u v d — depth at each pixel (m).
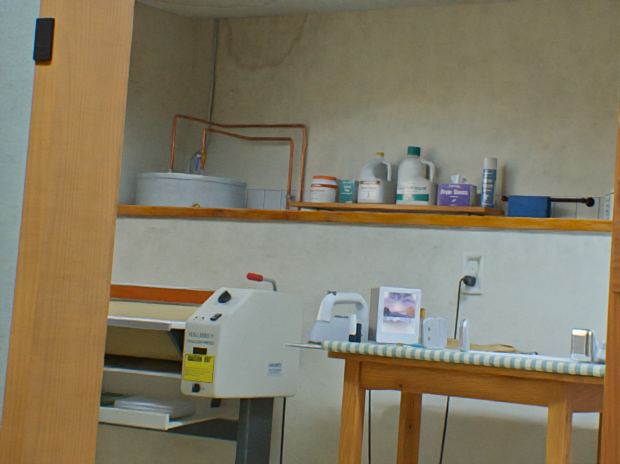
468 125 7.417
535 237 4.302
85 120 2.265
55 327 2.218
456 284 4.424
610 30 7.063
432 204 7.381
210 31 8.379
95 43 2.281
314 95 7.944
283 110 8.044
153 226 5.080
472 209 7.123
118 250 5.152
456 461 4.360
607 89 7.037
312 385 4.659
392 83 7.687
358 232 4.630
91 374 2.280
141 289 4.692
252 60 8.196
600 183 7.002
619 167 1.668
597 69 7.076
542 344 4.254
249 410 4.484
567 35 7.180
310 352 4.677
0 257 2.236
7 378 2.200
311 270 4.710
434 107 7.535
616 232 1.646
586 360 3.695
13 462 2.174
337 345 4.028
